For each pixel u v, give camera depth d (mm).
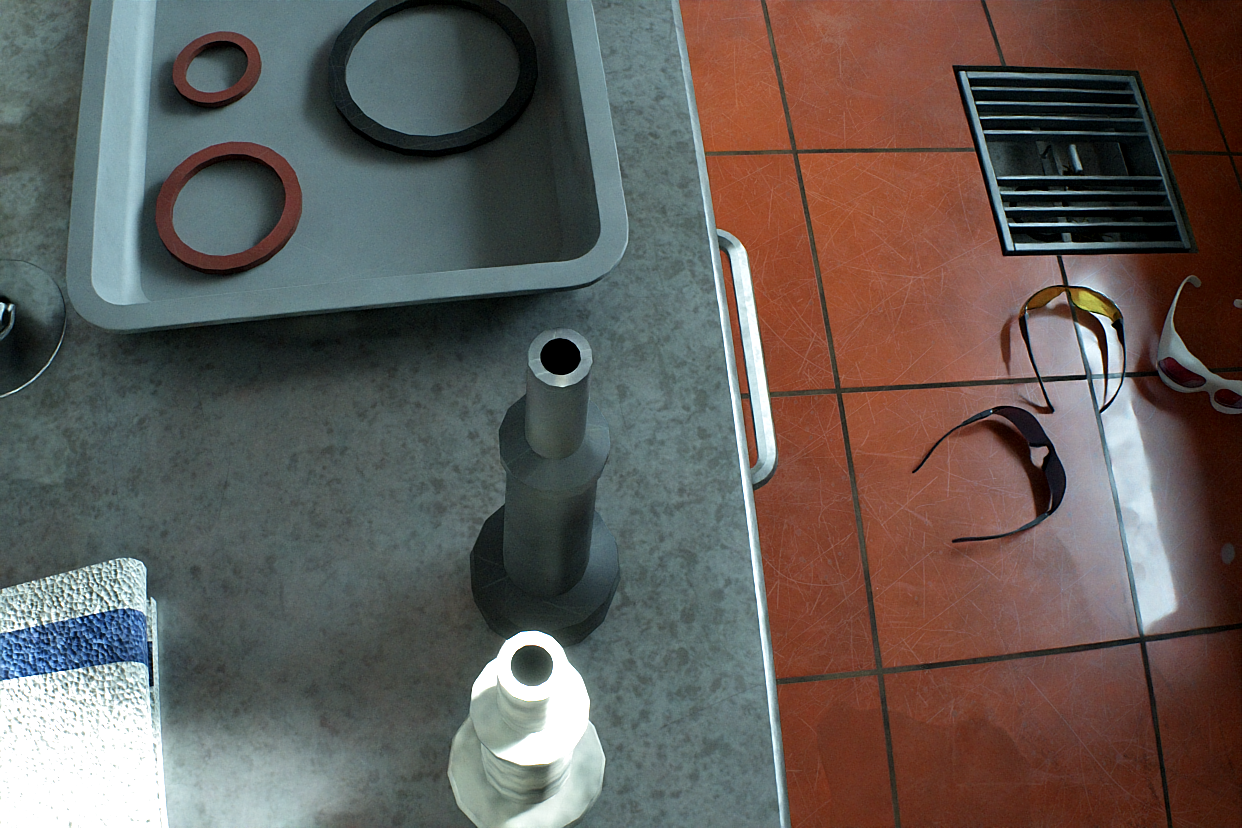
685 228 578
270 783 487
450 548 523
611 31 619
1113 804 1306
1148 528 1425
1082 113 1666
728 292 1532
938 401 1483
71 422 542
